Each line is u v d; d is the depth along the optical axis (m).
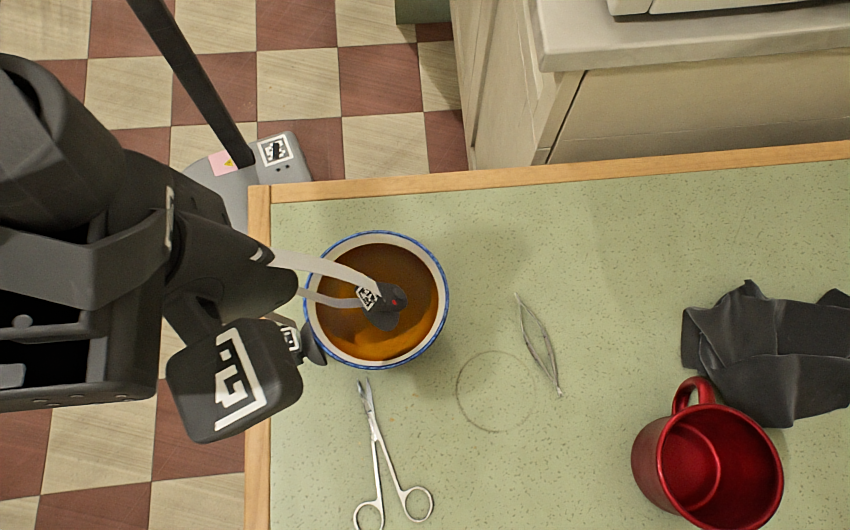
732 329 0.530
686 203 0.587
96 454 1.214
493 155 1.004
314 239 0.569
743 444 0.469
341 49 1.525
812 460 0.515
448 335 0.542
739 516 0.444
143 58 1.505
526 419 0.520
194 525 1.176
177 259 0.278
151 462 1.210
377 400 0.523
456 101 1.485
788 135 0.679
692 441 0.514
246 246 0.312
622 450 0.514
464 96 1.289
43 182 0.178
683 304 0.555
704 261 0.569
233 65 1.504
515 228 0.576
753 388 0.512
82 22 1.532
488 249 0.569
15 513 1.181
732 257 0.570
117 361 0.206
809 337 0.536
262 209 0.577
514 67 0.739
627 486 0.505
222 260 0.297
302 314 0.546
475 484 0.503
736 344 0.527
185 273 0.281
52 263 0.190
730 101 0.596
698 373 0.528
